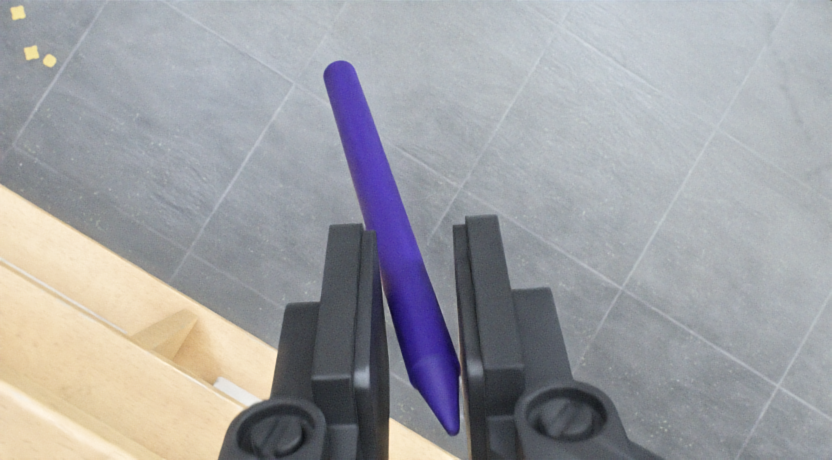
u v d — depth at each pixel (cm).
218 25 106.9
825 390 113.5
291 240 107.2
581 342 110.5
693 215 112.3
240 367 96.4
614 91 111.6
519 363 11.5
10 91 104.3
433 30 109.5
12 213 94.4
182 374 63.5
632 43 112.0
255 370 96.5
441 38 109.6
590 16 111.5
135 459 29.3
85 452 28.9
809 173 114.0
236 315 106.3
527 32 110.7
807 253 113.7
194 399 63.5
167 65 106.2
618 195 111.4
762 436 112.5
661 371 111.4
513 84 110.4
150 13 106.1
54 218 95.0
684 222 112.1
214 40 106.8
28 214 94.5
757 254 113.0
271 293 106.8
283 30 107.7
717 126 112.9
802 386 113.2
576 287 110.6
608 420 10.9
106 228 105.0
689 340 111.9
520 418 11.0
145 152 105.7
